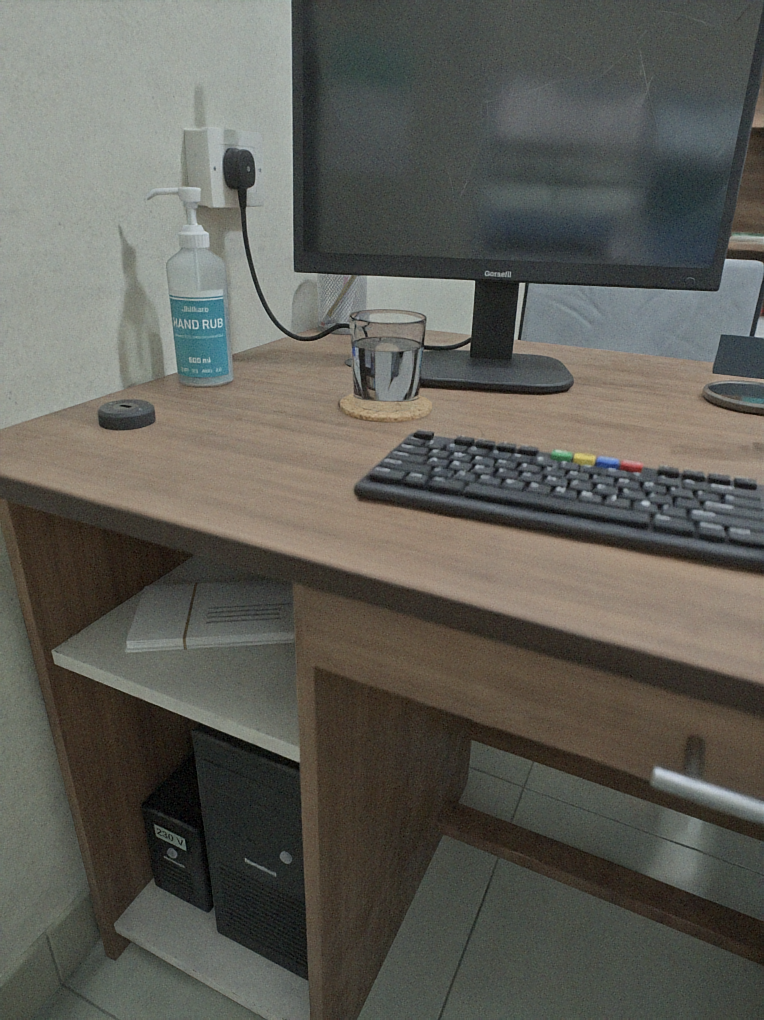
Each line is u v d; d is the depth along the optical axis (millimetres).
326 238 835
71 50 662
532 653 430
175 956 882
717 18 700
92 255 732
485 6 729
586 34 723
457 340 1073
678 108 732
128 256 776
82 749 797
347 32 757
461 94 760
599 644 380
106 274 753
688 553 453
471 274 823
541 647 397
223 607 780
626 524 473
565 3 717
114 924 918
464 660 455
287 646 740
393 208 811
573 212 782
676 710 401
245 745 730
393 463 552
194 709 654
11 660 744
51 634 720
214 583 826
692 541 456
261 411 726
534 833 1053
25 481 551
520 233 798
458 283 1762
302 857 749
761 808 355
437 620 423
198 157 817
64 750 774
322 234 834
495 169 780
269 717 642
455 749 1084
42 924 870
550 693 435
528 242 800
